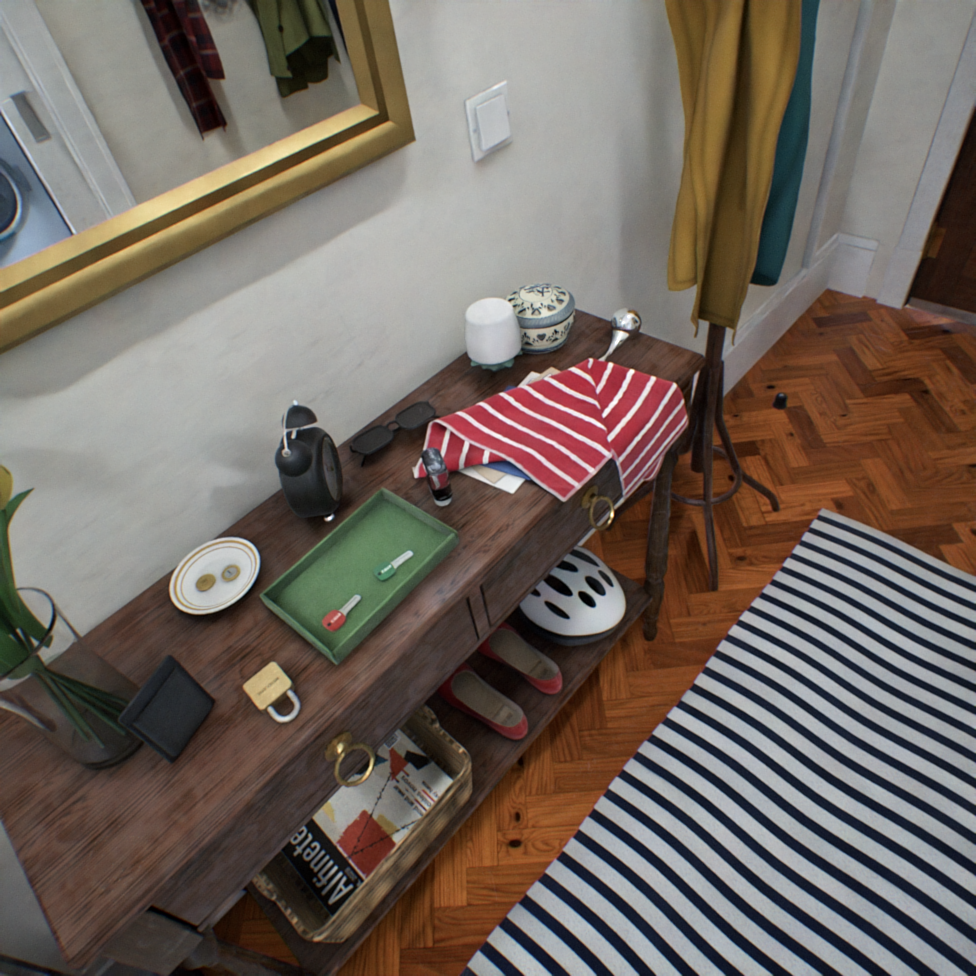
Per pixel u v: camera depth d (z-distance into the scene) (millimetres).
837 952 1095
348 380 943
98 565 779
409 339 996
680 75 1029
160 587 811
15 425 649
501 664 1336
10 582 513
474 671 1313
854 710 1364
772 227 1152
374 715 752
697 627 1552
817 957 1094
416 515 824
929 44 1811
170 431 774
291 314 827
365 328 925
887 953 1084
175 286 706
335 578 780
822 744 1327
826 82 1690
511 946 1162
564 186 1107
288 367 858
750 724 1370
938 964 1065
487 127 911
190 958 701
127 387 714
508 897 1225
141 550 813
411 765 1206
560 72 986
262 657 723
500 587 844
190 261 706
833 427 1931
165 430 769
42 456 680
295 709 668
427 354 1039
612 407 919
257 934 1236
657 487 1173
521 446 877
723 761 1327
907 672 1403
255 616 762
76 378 672
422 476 874
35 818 632
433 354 1049
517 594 889
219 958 746
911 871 1157
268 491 922
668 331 1634
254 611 767
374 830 1137
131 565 812
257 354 816
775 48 906
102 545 772
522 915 1192
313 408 918
